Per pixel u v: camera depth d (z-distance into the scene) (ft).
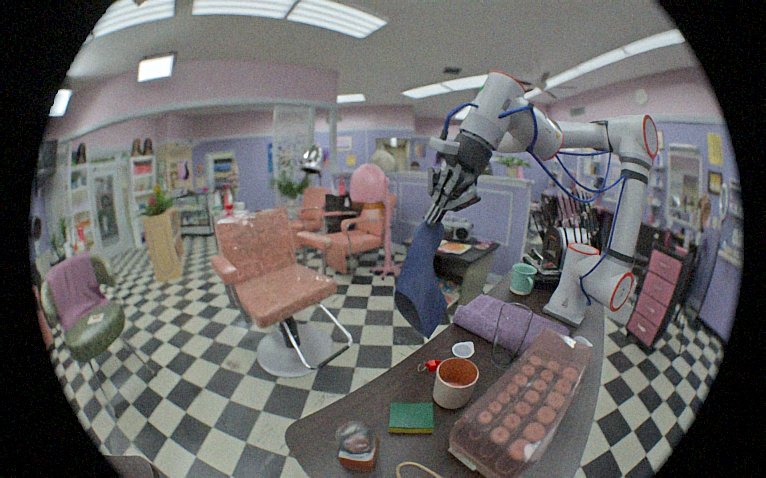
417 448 0.933
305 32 7.654
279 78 10.669
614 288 1.249
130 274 7.016
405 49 10.136
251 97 9.903
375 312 6.534
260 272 4.643
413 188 10.067
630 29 2.349
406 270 1.313
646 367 2.408
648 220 6.354
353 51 10.275
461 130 1.282
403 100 20.400
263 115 20.059
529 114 1.077
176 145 12.914
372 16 6.667
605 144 1.424
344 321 6.078
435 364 1.532
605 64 5.835
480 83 13.600
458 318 2.047
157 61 4.557
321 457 0.849
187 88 7.239
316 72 12.072
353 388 3.882
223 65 8.165
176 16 3.047
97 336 1.432
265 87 10.305
